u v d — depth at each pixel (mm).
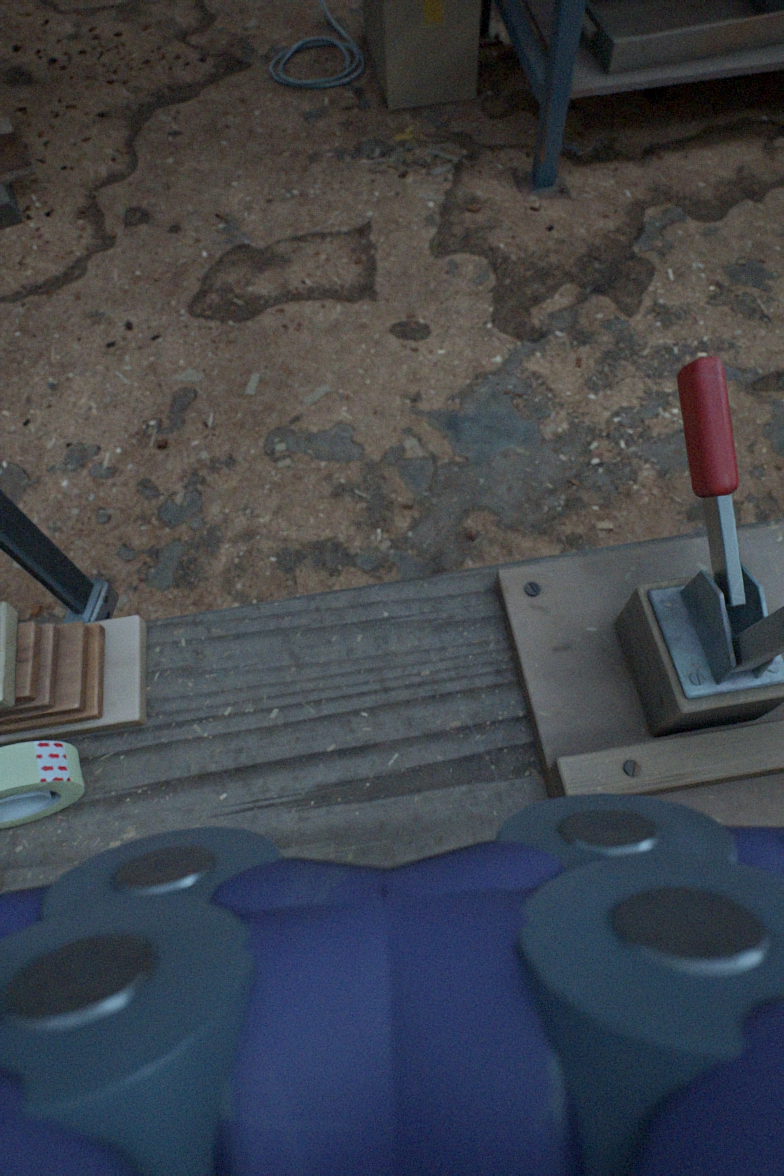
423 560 1296
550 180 1725
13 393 1528
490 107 1932
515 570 364
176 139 1927
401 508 1349
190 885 56
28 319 1630
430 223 1723
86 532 1356
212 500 1377
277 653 368
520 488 1359
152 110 1995
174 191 1823
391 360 1524
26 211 1783
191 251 1714
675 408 1431
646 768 295
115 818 334
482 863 54
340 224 1736
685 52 1557
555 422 1428
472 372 1498
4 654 316
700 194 1722
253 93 2012
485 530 1319
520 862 53
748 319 1533
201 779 340
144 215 1784
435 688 356
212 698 359
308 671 363
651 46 1529
